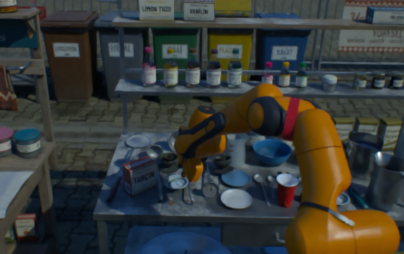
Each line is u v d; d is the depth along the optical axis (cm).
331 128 96.0
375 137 176.9
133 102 447.8
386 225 88.3
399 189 149.5
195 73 182.6
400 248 192.7
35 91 474.4
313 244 84.5
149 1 171.7
